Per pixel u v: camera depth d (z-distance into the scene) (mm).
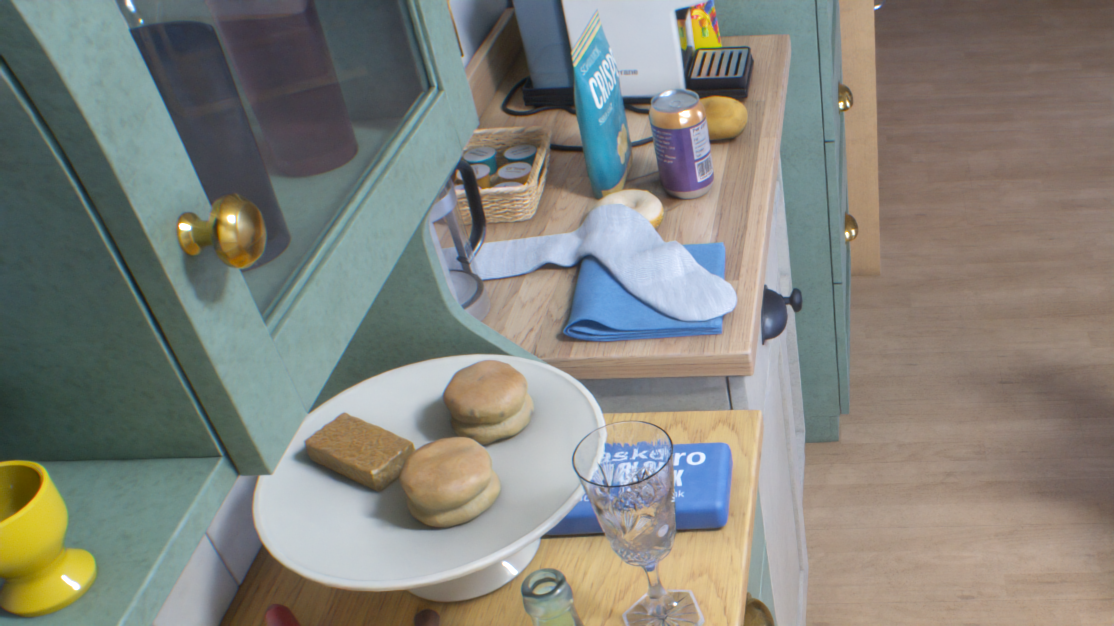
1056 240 2913
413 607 900
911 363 2534
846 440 2339
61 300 481
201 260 498
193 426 532
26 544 444
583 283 1153
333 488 855
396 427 909
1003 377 2480
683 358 1087
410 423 912
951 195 3121
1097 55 3824
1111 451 2277
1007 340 2586
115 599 475
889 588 2019
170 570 500
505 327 1130
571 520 936
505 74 1628
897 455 2295
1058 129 3404
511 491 844
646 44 1463
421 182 750
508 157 1354
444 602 903
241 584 927
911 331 2630
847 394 2248
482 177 1319
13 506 473
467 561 790
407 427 908
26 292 478
